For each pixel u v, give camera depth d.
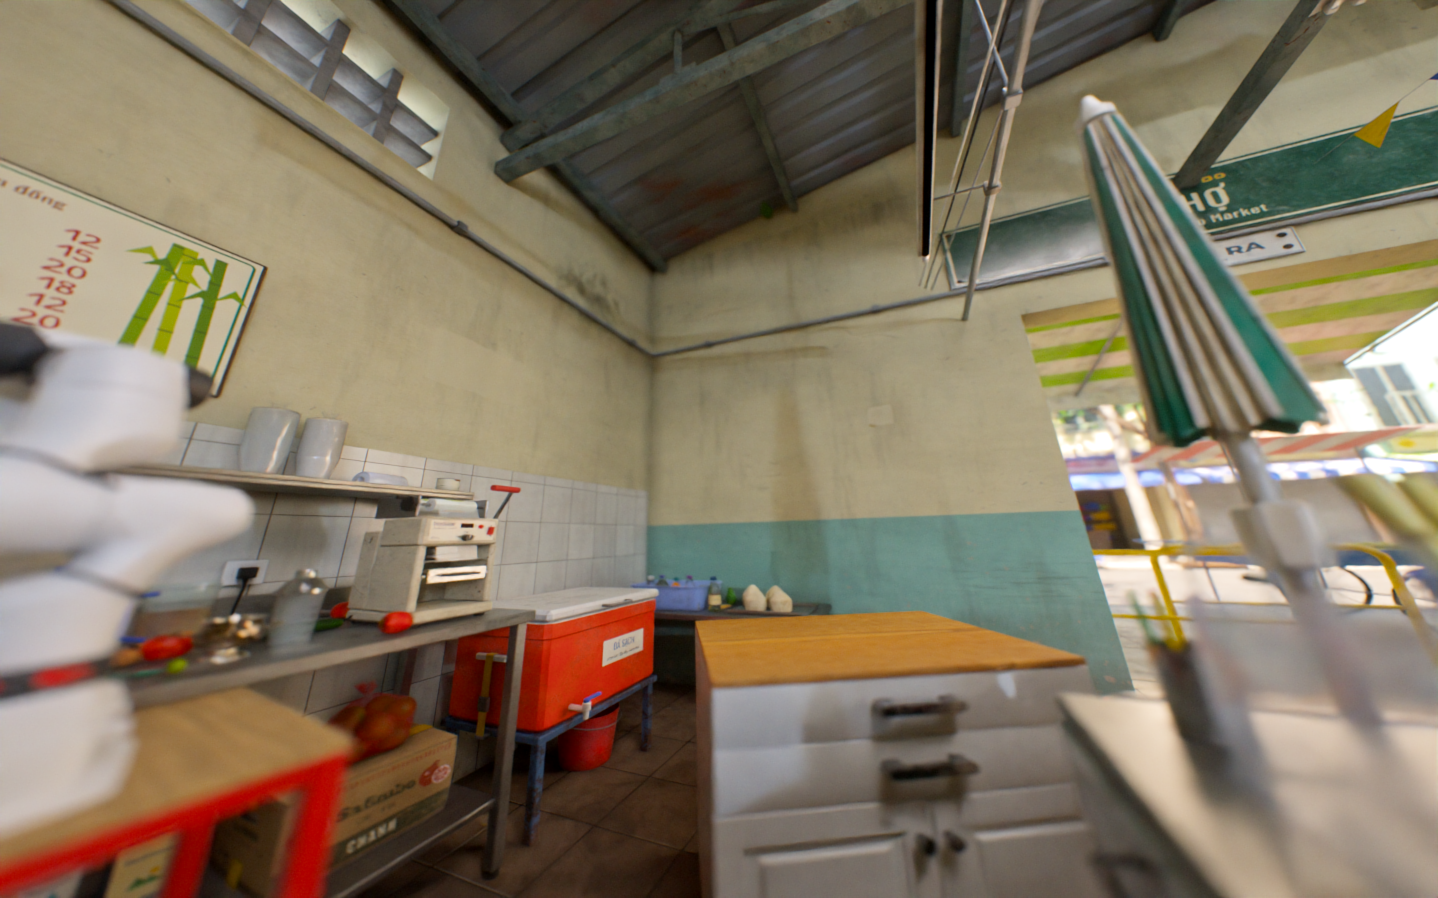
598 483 2.594
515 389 2.141
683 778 1.574
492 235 2.168
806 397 2.801
